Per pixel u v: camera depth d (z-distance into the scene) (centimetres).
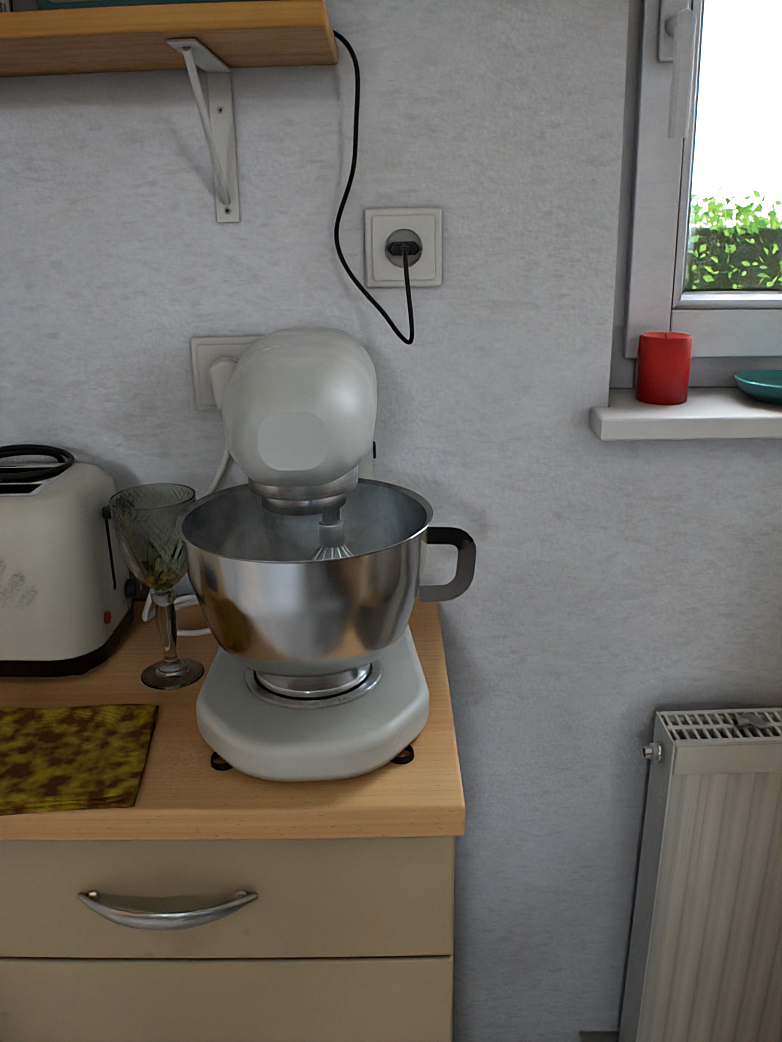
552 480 102.8
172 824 69.8
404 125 90.0
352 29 86.9
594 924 124.9
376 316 96.5
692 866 109.4
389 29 87.0
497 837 119.6
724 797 105.5
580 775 116.4
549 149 90.8
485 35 87.2
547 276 95.1
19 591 84.6
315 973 78.2
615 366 108.4
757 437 95.1
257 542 85.7
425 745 77.4
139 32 68.5
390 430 100.7
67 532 84.1
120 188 91.8
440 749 76.8
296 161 91.1
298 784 72.4
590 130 90.2
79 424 100.3
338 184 91.9
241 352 96.7
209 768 74.7
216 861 74.0
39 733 78.7
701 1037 118.9
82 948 77.2
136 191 92.0
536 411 100.1
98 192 92.0
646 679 111.6
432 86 88.8
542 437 101.1
